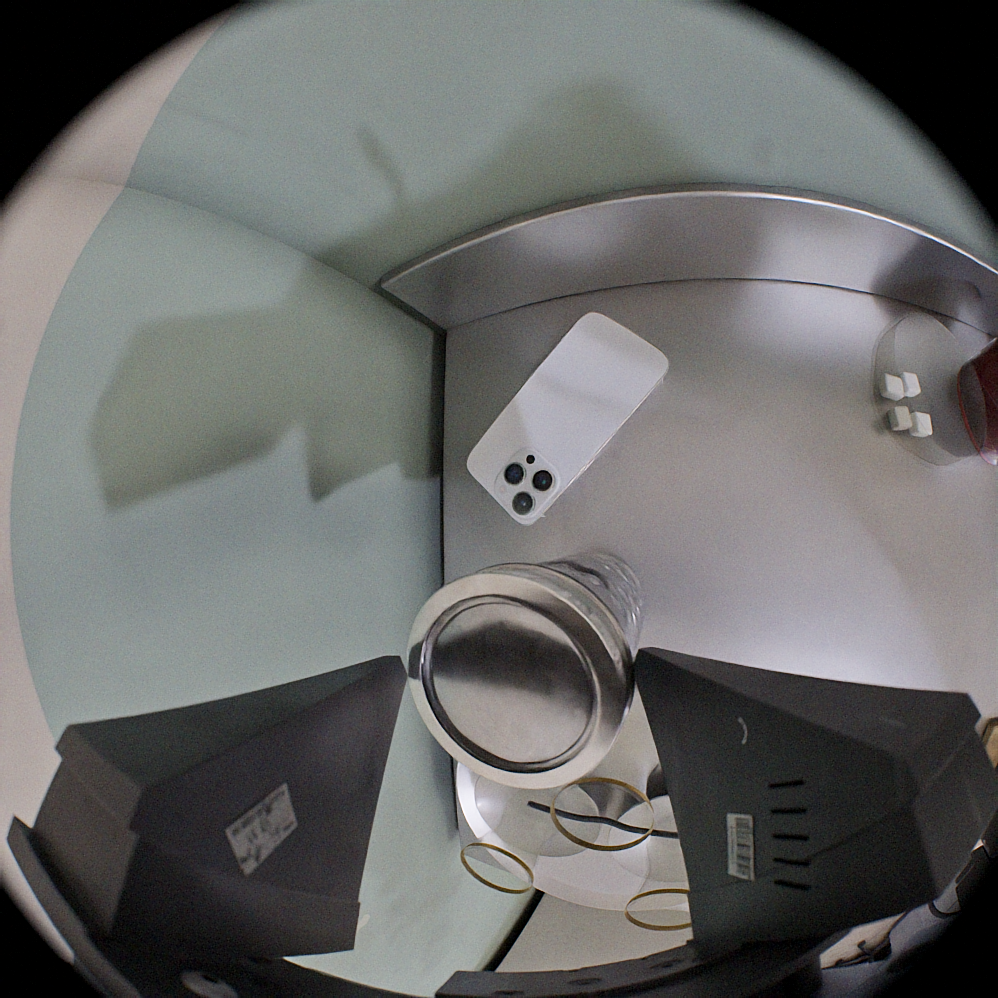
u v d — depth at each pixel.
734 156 0.058
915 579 0.098
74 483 0.064
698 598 0.178
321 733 0.052
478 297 0.208
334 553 0.196
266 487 0.154
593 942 0.432
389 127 0.067
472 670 0.098
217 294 0.106
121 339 0.070
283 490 0.163
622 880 0.192
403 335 0.236
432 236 0.151
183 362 0.102
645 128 0.061
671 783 0.065
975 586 0.061
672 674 0.074
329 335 0.177
